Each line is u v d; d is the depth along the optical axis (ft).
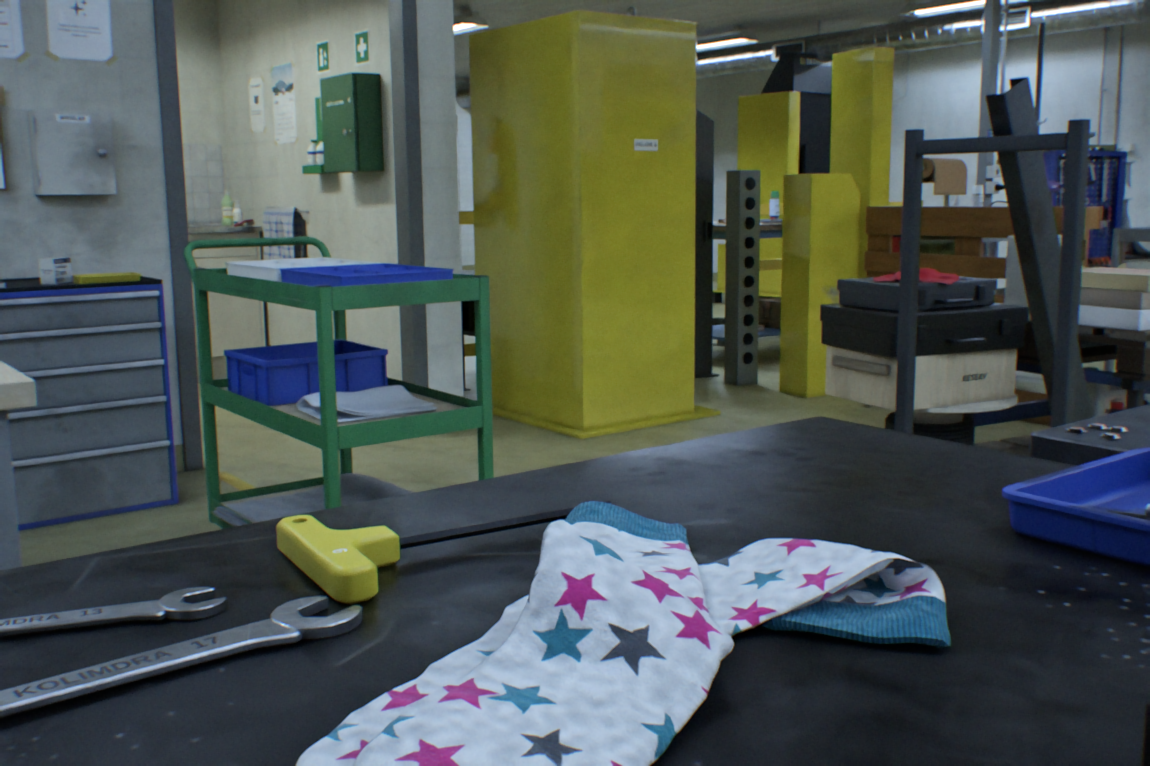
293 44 20.144
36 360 12.114
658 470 2.505
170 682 1.438
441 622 1.630
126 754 1.254
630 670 1.333
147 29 13.883
